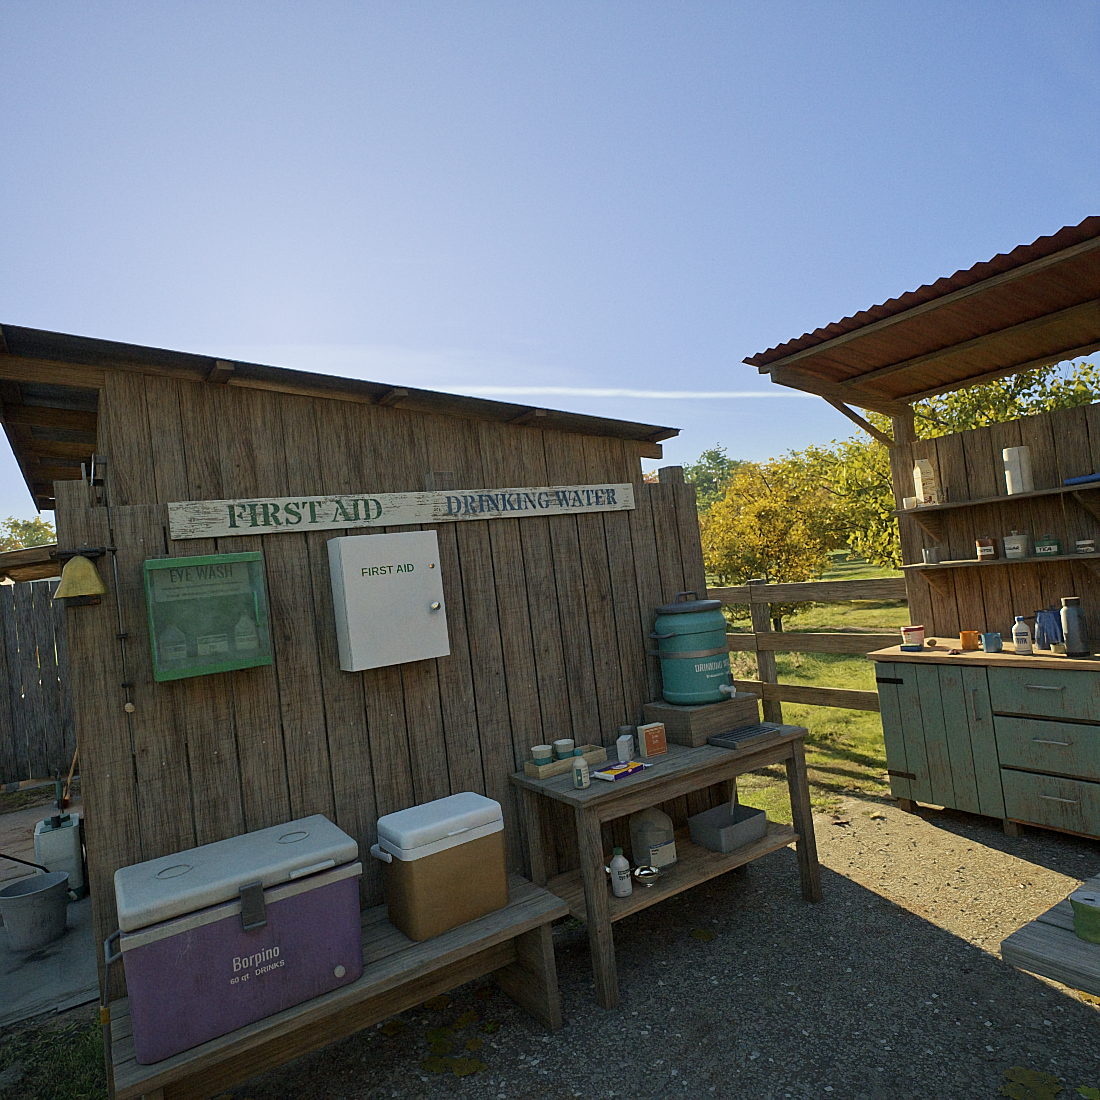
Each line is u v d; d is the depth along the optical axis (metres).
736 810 3.288
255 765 2.442
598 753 2.940
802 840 3.101
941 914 2.886
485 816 2.459
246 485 3.512
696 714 3.020
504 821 2.907
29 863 3.955
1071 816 3.266
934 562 4.089
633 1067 2.214
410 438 3.975
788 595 5.580
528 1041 2.393
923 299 3.270
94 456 3.195
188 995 1.889
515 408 4.178
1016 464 3.668
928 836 3.624
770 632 5.783
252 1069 2.123
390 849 2.389
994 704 3.498
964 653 3.679
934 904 2.959
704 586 3.580
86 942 3.537
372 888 2.613
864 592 5.037
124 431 3.259
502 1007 2.596
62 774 7.659
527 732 2.994
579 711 3.136
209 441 3.442
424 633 2.631
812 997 2.453
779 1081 2.090
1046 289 3.134
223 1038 1.919
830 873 3.341
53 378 3.147
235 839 2.278
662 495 3.483
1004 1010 2.288
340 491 3.747
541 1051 2.336
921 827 3.742
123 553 2.291
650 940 2.933
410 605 2.612
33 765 7.304
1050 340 3.653
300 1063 2.421
